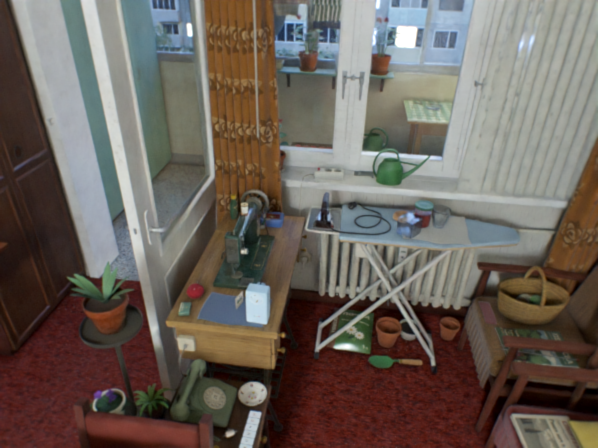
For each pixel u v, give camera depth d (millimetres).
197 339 1631
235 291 1739
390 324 2558
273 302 1689
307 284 2806
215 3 1826
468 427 2110
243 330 1571
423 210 2021
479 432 2089
